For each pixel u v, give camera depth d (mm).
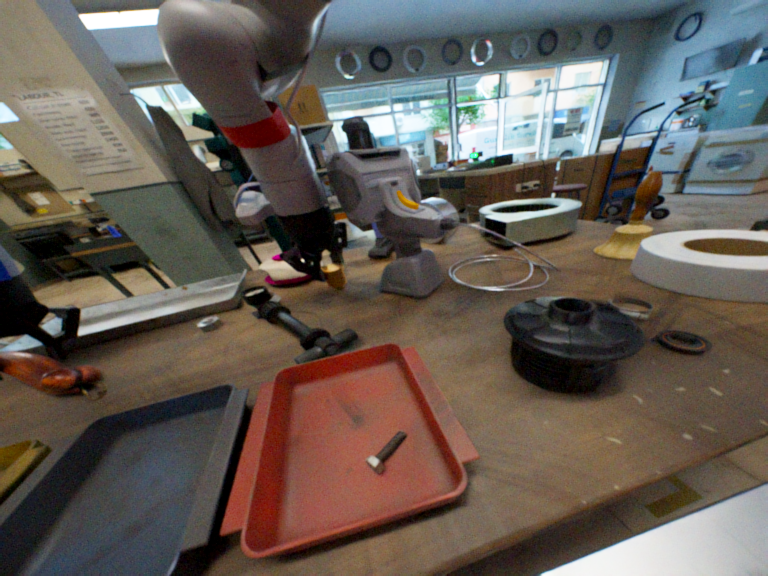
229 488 185
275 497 165
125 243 1712
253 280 614
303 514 161
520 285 390
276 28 206
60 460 194
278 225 1802
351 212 307
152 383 311
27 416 292
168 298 572
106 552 159
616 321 188
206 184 1423
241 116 225
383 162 323
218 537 160
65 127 1102
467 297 382
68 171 1187
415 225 333
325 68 4036
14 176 3713
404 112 4782
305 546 137
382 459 178
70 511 184
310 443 204
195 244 1505
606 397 204
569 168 2729
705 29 4389
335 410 229
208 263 1585
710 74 4526
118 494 191
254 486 154
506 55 4561
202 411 249
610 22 4688
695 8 4398
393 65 4233
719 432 169
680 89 4916
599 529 640
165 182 1303
